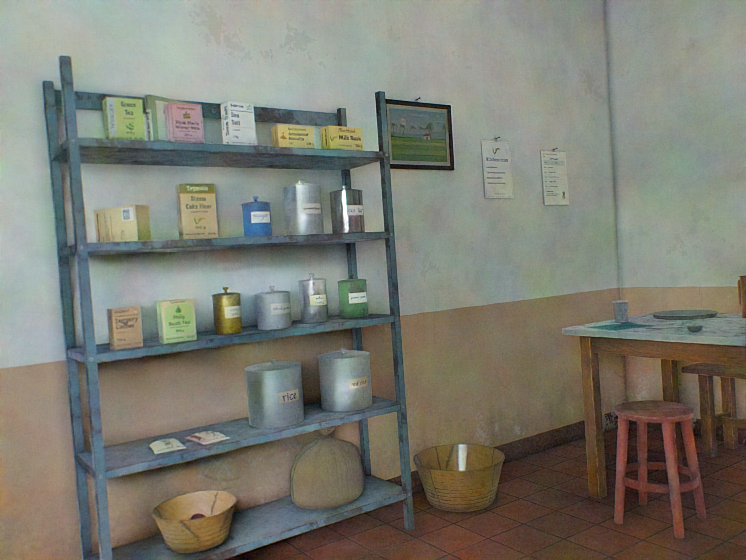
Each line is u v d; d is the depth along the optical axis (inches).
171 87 99.16
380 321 104.43
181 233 89.60
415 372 124.76
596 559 93.17
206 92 102.23
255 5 107.13
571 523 105.74
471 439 132.62
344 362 103.26
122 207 85.96
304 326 97.54
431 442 126.74
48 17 89.85
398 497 105.96
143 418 96.16
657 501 112.43
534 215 144.04
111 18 94.45
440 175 128.94
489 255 136.18
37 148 88.82
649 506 110.53
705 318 116.31
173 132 88.03
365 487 110.24
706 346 98.18
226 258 103.68
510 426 138.94
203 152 89.22
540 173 145.30
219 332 93.24
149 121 90.84
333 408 103.97
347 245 115.52
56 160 87.99
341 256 115.76
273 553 102.19
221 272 103.19
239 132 93.32
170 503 95.97
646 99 151.97
